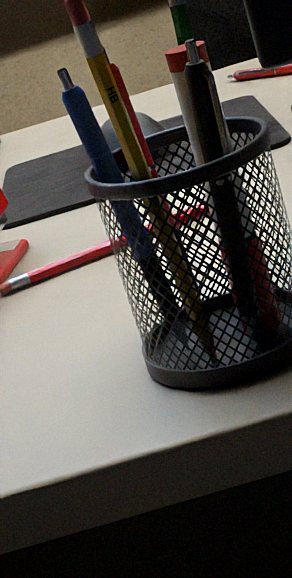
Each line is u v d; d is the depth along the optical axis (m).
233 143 0.805
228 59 1.329
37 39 2.092
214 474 0.428
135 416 0.453
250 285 0.454
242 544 0.476
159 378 0.471
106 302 0.586
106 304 0.583
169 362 0.485
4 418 0.487
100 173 0.452
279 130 0.802
